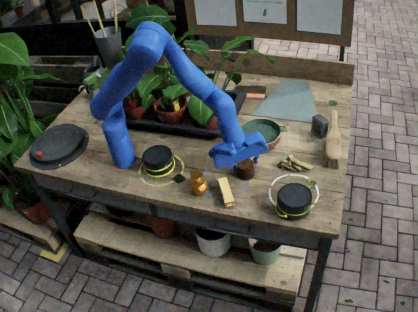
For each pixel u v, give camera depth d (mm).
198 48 1580
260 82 1847
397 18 4261
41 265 2090
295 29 1686
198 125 1554
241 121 1626
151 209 1461
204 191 1314
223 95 1140
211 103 1154
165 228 1748
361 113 2863
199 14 1793
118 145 1397
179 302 1858
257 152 1318
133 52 941
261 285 1591
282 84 1810
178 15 2039
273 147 1482
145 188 1387
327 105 1654
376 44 3735
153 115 1634
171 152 1428
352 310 1705
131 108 1591
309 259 1967
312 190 1294
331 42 1666
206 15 1785
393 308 1669
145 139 1603
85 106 1861
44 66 2325
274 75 1878
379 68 3357
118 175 1454
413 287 1733
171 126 1561
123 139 1394
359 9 4519
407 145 2535
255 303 1789
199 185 1293
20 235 2250
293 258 1691
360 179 2350
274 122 1519
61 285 1979
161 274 1856
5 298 1918
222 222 1359
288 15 1649
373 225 2072
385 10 4476
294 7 1611
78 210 2345
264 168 1401
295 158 1423
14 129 1959
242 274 1636
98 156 1553
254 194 1311
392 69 3330
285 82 1822
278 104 1689
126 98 1644
